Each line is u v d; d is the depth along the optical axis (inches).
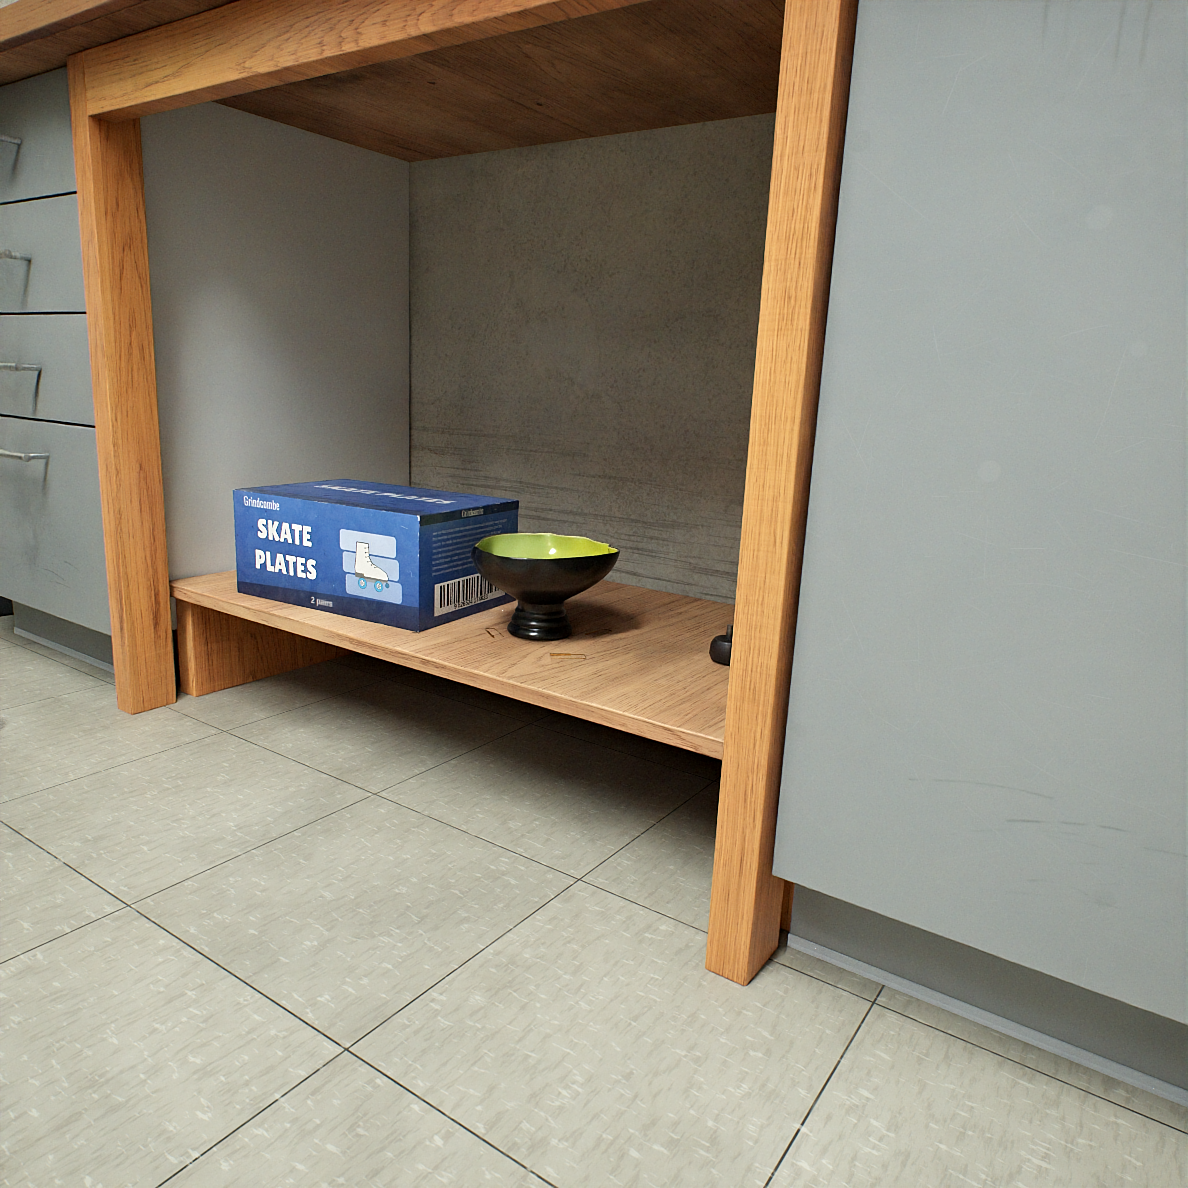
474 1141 23.67
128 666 50.52
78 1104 24.28
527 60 42.14
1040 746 24.28
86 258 46.17
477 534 47.85
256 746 47.73
